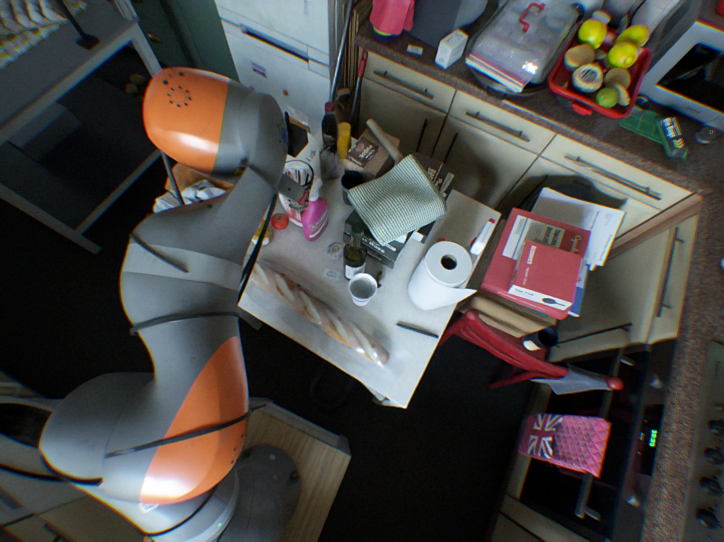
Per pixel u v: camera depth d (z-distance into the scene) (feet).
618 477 3.119
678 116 4.005
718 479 2.636
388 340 3.421
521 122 4.157
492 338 3.425
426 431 5.382
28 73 4.197
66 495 3.225
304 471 3.407
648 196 4.042
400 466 5.186
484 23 4.373
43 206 5.491
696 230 3.584
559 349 5.170
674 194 3.986
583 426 3.528
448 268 3.122
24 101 4.046
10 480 2.980
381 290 3.603
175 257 1.256
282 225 3.656
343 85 5.176
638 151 3.775
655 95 3.932
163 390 1.207
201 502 1.562
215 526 1.658
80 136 6.005
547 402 4.813
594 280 5.200
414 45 4.147
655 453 2.796
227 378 1.289
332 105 3.575
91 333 5.583
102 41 4.461
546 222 3.857
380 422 5.386
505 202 5.427
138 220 6.343
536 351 4.444
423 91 4.455
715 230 3.467
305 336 3.383
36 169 5.720
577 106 3.391
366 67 4.572
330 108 3.562
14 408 3.903
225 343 1.328
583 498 3.133
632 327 3.920
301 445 3.487
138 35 4.841
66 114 5.810
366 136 3.733
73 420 1.181
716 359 2.976
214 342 1.288
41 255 5.991
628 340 3.878
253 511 2.142
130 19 4.616
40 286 5.800
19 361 5.367
